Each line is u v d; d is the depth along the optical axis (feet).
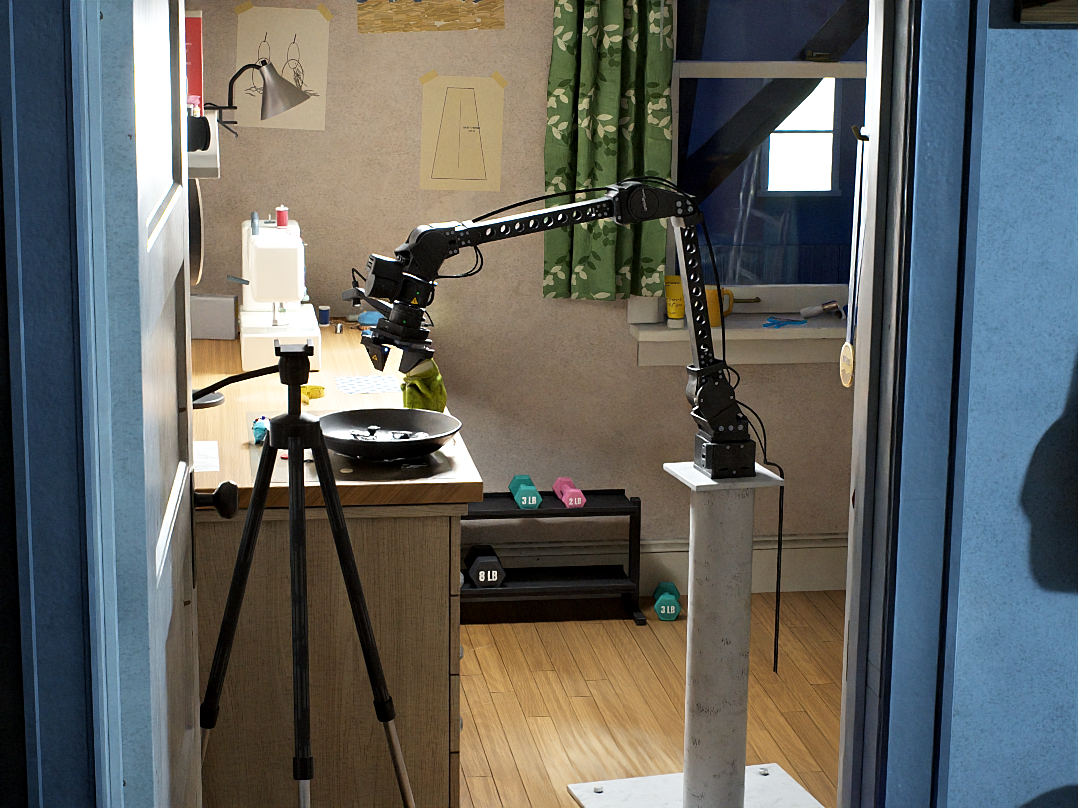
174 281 9.646
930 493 7.584
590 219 13.232
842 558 19.351
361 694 13.186
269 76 16.271
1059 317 7.562
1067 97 7.404
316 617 13.048
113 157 7.397
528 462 18.821
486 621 18.432
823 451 19.174
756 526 19.230
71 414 7.117
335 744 13.228
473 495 12.953
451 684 13.257
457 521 13.052
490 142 18.203
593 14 17.734
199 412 14.671
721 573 13.808
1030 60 7.359
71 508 7.179
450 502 12.948
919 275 7.421
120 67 7.338
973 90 7.293
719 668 13.937
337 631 13.084
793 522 19.270
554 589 18.263
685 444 18.985
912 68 7.274
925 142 7.328
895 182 7.446
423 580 13.093
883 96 7.463
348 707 13.191
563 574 18.745
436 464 13.327
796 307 19.226
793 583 19.335
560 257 18.266
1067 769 7.923
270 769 13.203
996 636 7.775
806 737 15.867
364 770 13.288
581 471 18.904
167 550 8.631
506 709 16.375
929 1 7.232
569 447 18.845
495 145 18.213
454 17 17.947
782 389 19.005
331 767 13.255
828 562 19.341
